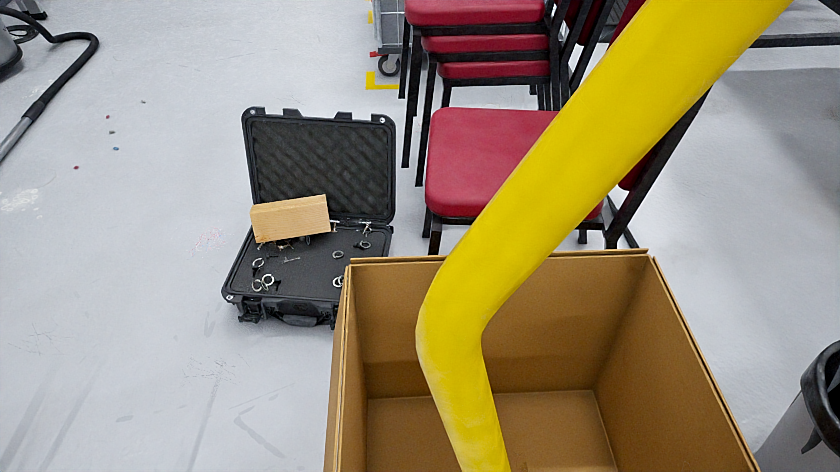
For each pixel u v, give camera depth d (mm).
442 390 245
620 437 1215
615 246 1168
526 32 1526
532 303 1132
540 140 175
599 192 170
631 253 1053
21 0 2828
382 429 1305
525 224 178
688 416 922
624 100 149
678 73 142
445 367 230
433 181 1195
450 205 1160
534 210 174
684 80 142
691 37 137
